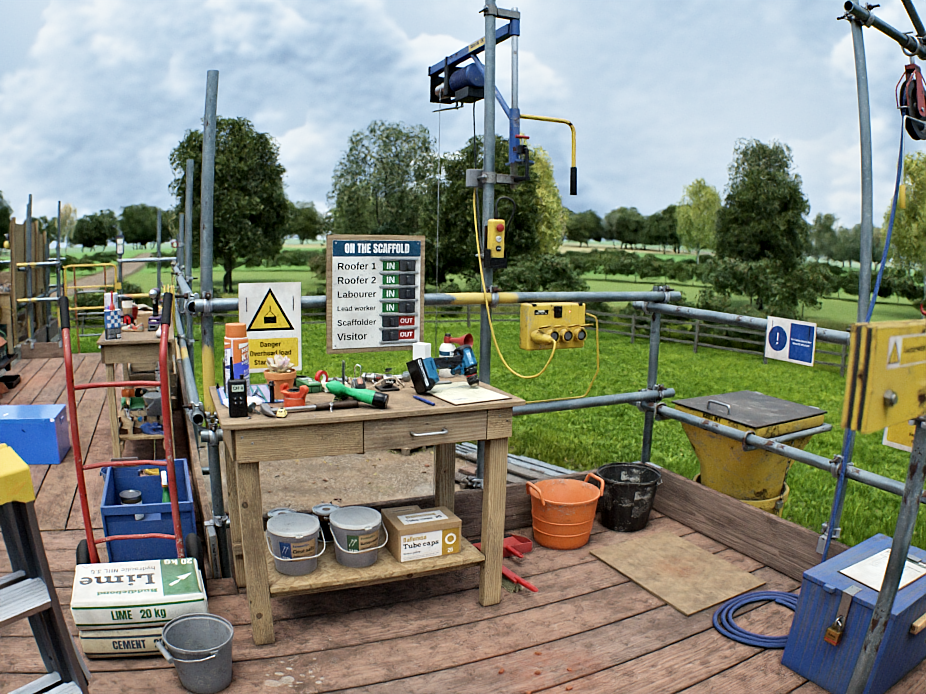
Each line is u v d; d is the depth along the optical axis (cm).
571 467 1159.5
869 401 84.5
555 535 285.7
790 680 174.8
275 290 249.7
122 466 211.5
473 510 300.0
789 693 168.1
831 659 165.8
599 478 297.5
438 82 372.0
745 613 222.8
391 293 266.8
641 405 337.2
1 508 121.1
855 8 193.0
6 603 107.9
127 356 345.6
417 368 230.5
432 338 2728.7
